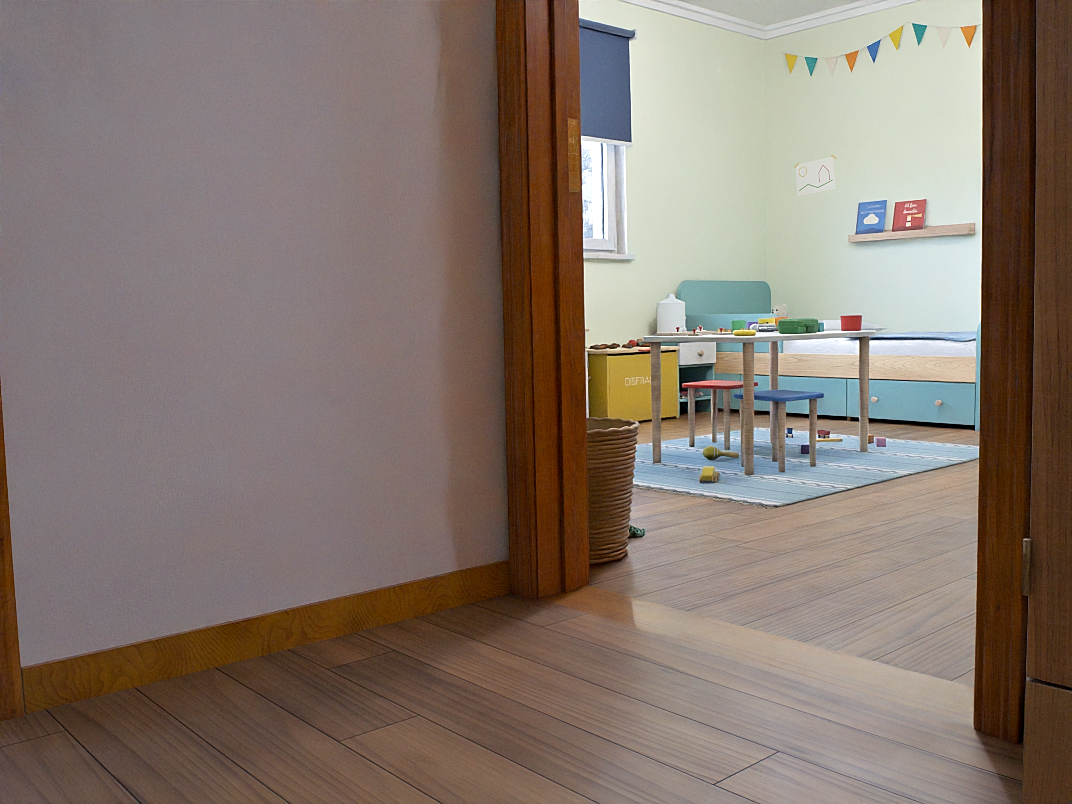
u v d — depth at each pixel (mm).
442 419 2137
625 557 2576
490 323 2210
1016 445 1389
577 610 2124
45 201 1600
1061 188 837
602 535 2493
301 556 1933
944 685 1647
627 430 2490
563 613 2105
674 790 1310
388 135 2016
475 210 2168
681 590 2258
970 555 2506
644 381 5700
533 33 2135
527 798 1297
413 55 2046
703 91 6520
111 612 1700
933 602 2115
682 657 1819
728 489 3494
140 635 1734
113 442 1689
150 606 1743
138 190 1697
